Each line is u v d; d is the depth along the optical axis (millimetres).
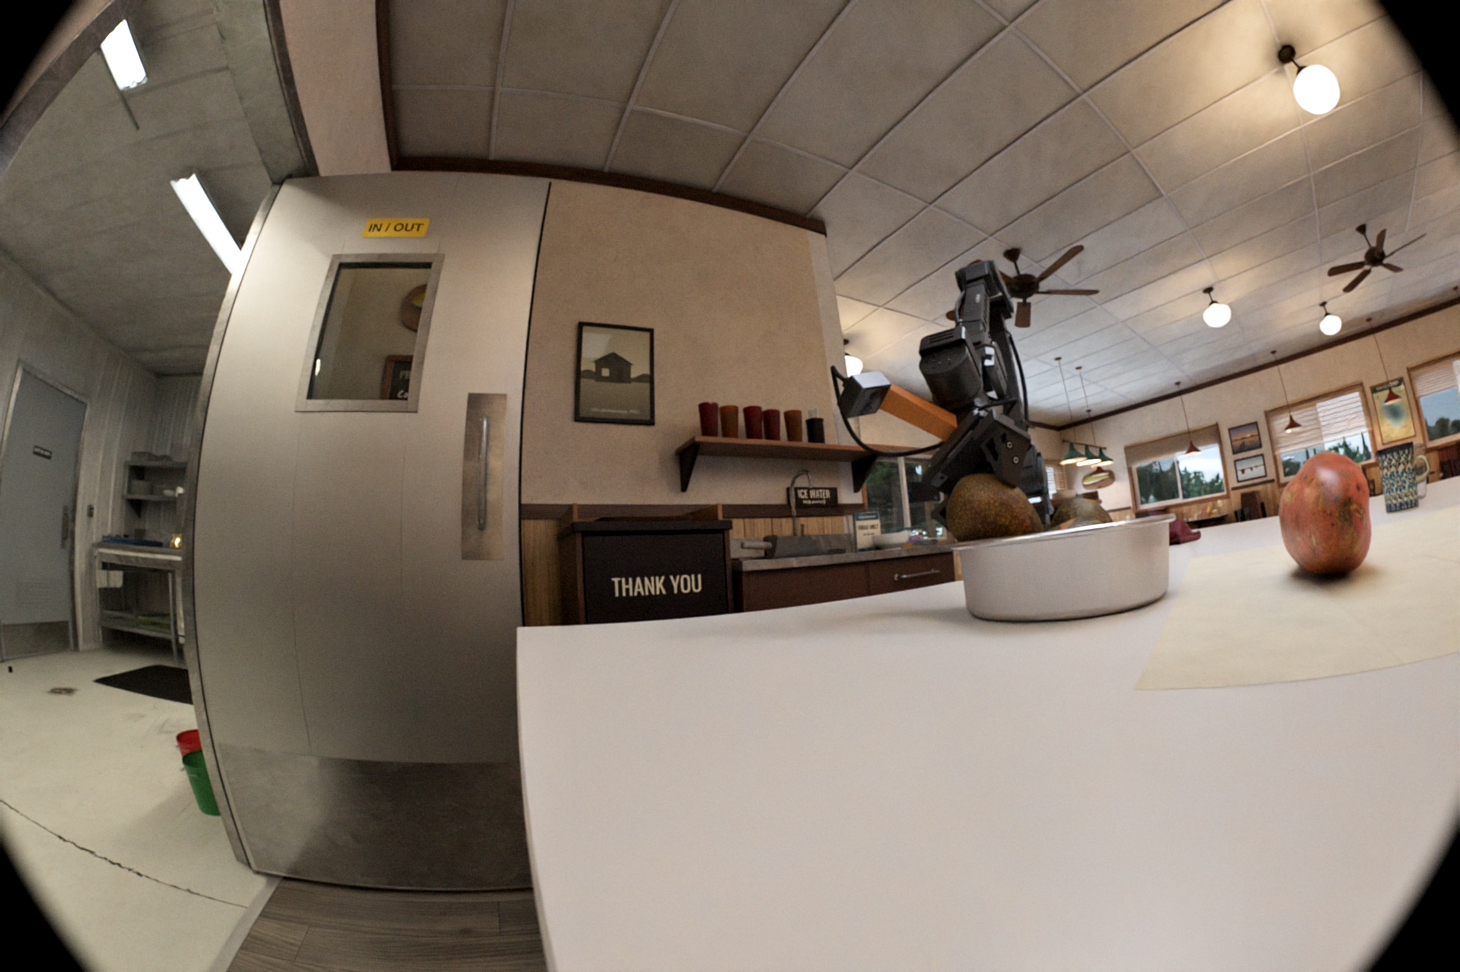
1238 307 2977
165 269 1475
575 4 1166
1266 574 236
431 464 1029
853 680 235
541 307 1960
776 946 54
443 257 1102
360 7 752
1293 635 110
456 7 1031
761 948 54
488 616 1026
